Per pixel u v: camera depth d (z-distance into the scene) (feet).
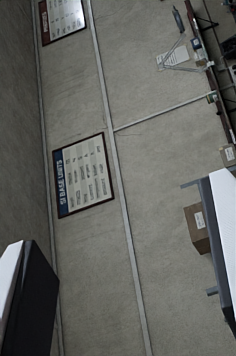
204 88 19.381
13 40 21.433
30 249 0.381
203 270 16.020
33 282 0.366
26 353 0.327
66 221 18.534
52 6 24.597
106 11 23.223
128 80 20.812
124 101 20.351
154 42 21.350
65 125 20.753
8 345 0.317
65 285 17.319
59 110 21.254
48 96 21.847
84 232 18.070
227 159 16.667
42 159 20.023
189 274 16.104
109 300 16.552
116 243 17.455
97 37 22.603
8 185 16.799
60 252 17.997
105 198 18.434
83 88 21.409
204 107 18.964
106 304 16.520
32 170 18.856
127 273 16.798
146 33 21.748
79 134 20.289
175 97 19.623
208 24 20.854
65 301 17.037
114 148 19.330
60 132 20.661
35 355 0.336
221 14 20.884
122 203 18.066
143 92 20.255
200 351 14.894
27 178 18.254
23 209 17.188
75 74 21.953
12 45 21.150
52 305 0.380
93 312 16.533
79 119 20.664
